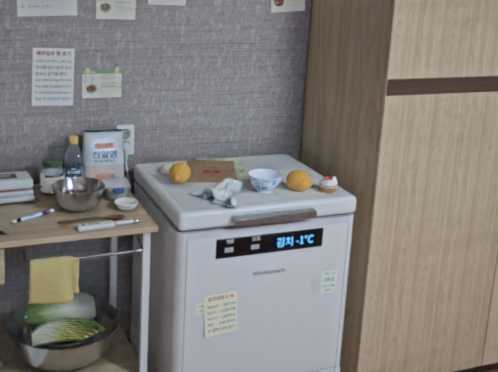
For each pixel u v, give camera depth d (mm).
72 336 2663
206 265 2522
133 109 2938
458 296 3008
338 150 2955
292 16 3095
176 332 2555
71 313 2789
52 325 2620
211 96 3048
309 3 3109
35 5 2706
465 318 3052
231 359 2653
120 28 2841
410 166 2761
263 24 3055
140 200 2859
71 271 2411
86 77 2837
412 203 2806
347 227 2700
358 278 2865
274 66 3120
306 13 3115
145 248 2544
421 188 2805
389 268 2842
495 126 2865
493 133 2869
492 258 3027
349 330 2945
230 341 2633
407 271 2878
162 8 2883
